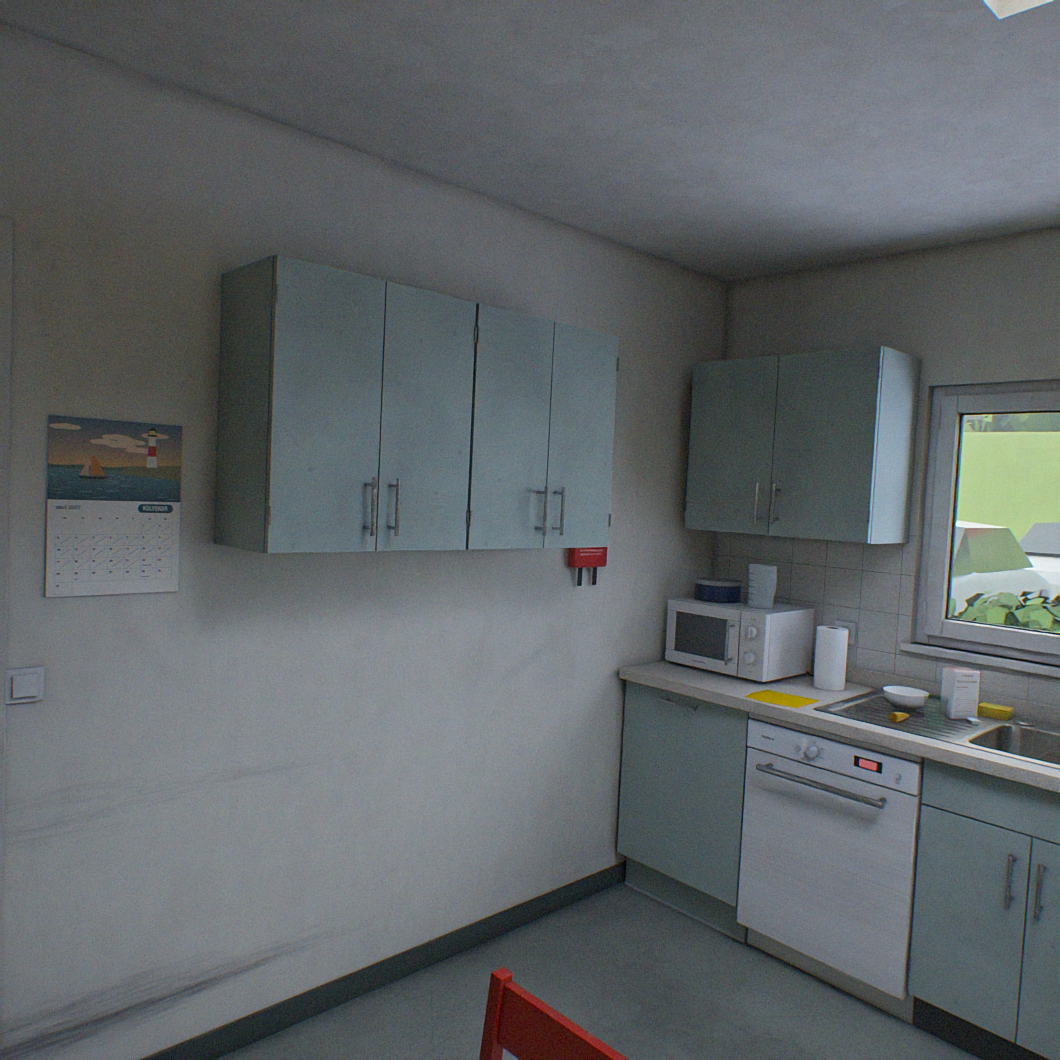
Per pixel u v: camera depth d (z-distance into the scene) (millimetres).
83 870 2036
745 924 2937
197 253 2120
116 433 2013
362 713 2548
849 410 2934
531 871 3095
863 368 2897
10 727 1909
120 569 2040
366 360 2118
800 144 2221
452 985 2687
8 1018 1947
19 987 1958
